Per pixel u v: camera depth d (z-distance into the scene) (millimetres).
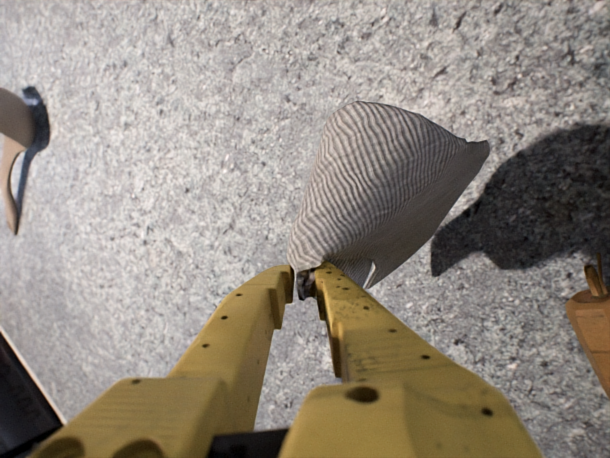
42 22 522
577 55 195
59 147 548
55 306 644
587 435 217
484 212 231
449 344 256
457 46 226
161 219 428
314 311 320
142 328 488
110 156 471
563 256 211
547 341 222
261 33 309
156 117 406
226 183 358
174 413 51
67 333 632
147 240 451
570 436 222
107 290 528
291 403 352
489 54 217
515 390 236
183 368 75
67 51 494
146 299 472
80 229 548
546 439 230
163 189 417
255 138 329
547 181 210
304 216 114
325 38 276
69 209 559
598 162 196
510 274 228
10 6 573
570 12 194
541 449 232
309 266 106
